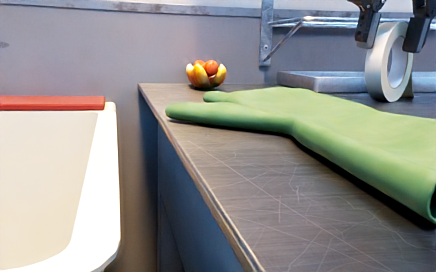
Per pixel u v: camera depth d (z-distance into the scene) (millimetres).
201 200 362
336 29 769
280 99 380
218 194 182
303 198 180
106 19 686
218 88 658
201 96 544
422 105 500
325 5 756
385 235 147
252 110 318
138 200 756
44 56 678
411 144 268
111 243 205
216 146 270
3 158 596
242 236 142
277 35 749
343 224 154
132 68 709
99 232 216
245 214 161
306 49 765
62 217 626
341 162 211
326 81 616
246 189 189
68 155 613
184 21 711
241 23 732
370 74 501
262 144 279
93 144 405
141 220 764
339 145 215
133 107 722
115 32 693
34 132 599
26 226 617
